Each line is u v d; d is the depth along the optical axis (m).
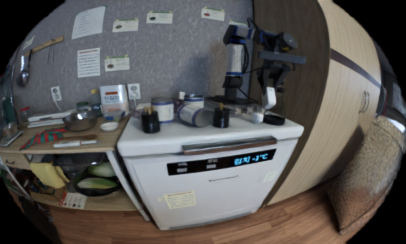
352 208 0.524
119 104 0.750
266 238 0.658
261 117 0.499
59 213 0.664
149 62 0.787
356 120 0.686
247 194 0.666
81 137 0.514
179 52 0.796
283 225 0.744
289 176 0.727
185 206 0.589
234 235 0.715
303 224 0.709
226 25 0.755
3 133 0.316
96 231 0.631
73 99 0.765
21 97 0.595
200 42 0.789
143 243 0.623
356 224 0.331
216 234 0.731
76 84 0.726
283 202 0.964
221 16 0.713
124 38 0.671
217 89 0.978
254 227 0.766
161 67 0.820
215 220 0.771
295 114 0.652
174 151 0.420
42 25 0.331
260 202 0.779
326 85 0.460
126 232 0.688
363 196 0.479
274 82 0.438
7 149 0.311
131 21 0.620
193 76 0.895
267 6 0.571
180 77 0.880
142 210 0.720
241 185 0.601
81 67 0.683
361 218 0.326
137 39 0.695
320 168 0.830
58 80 0.670
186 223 0.712
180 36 0.744
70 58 0.629
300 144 0.635
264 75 0.397
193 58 0.835
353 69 0.460
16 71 0.456
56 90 0.695
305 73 0.544
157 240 0.663
